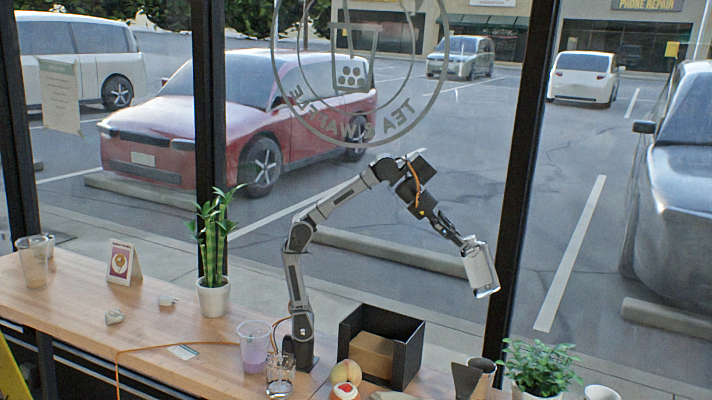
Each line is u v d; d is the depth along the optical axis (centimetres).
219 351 164.6
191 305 189.7
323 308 384.3
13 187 249.8
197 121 193.0
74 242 469.0
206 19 183.4
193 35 185.0
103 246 464.4
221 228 178.7
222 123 199.5
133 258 202.7
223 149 202.6
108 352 164.6
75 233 487.8
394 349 148.1
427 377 158.2
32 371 267.4
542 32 137.2
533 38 138.4
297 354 157.2
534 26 137.7
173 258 449.2
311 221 147.1
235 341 170.1
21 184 251.9
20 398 255.9
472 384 140.1
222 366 157.7
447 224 144.9
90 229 498.5
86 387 256.0
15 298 188.2
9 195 251.2
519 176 147.8
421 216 144.8
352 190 144.4
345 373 146.7
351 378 146.5
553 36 139.6
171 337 170.4
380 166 141.7
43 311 181.1
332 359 163.9
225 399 146.9
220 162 201.2
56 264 214.4
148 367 158.0
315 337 174.7
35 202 260.1
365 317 167.0
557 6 137.7
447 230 142.2
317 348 168.9
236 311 187.4
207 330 175.2
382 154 145.3
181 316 182.5
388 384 153.2
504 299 157.9
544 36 137.2
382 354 154.3
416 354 156.1
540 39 137.8
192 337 171.0
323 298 398.2
